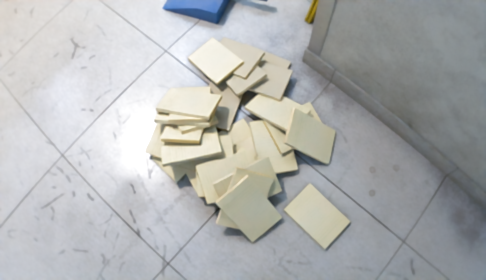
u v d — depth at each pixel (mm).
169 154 1018
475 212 1030
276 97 1115
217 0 1281
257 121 1100
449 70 773
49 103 1171
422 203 1046
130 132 1133
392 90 989
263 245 1021
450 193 1052
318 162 1093
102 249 1020
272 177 1006
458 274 971
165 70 1198
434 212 1036
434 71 813
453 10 644
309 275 991
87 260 1009
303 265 1001
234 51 1175
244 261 1008
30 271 995
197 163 1045
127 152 1112
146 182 1083
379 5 788
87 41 1245
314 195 1052
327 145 1089
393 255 1001
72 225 1042
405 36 802
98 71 1204
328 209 1039
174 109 1043
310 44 1105
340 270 993
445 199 1047
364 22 869
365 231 1026
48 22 1282
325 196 1061
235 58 1148
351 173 1081
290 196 1063
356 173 1081
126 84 1185
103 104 1165
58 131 1138
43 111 1162
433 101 893
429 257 993
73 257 1012
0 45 1260
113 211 1056
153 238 1031
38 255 1012
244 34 1236
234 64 1137
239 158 1034
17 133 1139
